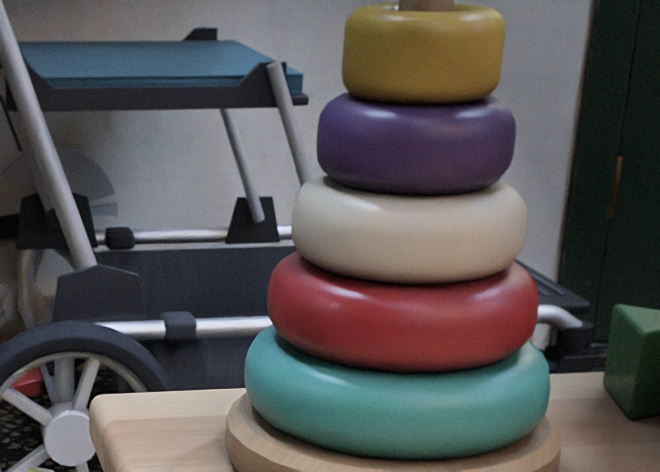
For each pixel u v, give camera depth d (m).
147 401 0.601
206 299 2.066
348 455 0.499
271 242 2.066
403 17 0.470
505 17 2.144
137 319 1.642
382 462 0.494
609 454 0.552
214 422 0.579
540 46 2.167
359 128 0.479
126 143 2.115
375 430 0.485
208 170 2.149
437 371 0.490
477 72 0.475
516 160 2.222
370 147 0.478
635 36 2.191
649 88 2.219
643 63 2.204
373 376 0.490
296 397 0.498
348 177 0.489
